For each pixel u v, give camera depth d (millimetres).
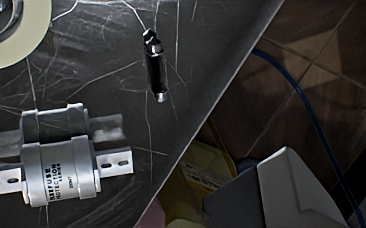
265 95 1432
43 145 304
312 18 1362
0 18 275
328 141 1535
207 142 1461
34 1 261
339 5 1360
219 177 1338
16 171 301
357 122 1526
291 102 1456
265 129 1481
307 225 78
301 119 1486
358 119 1522
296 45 1386
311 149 1536
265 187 89
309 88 1448
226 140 1470
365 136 1552
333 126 1516
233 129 1459
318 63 1423
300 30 1370
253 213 87
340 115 1505
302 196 86
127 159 311
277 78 1417
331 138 1533
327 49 1408
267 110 1453
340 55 1423
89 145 301
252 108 1442
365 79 1469
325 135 1524
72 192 301
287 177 87
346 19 1381
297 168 92
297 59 1404
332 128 1518
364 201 1509
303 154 1538
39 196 296
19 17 270
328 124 1510
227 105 1424
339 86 1463
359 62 1443
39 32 267
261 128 1474
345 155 1568
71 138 306
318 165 1565
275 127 1481
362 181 1537
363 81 1471
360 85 1477
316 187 96
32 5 261
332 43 1403
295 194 84
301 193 86
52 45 273
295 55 1398
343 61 1432
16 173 302
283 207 83
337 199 1587
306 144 1525
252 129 1470
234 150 1488
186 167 1294
